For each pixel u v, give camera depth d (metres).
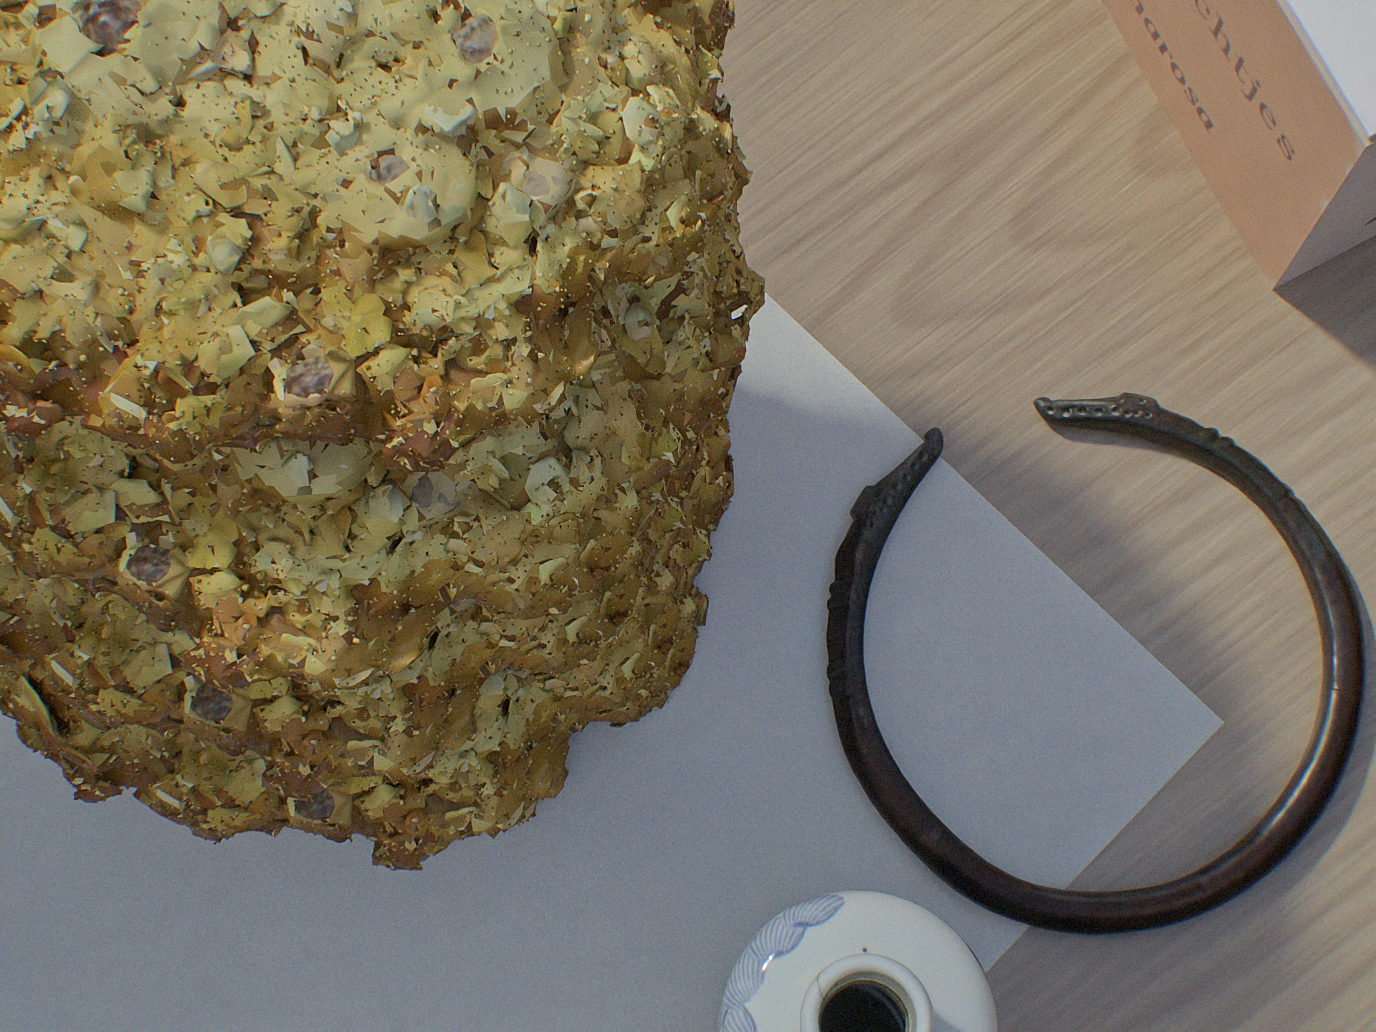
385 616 0.367
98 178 0.341
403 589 0.363
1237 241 0.477
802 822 0.461
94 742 0.425
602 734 0.463
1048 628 0.466
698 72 0.365
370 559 0.362
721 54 0.369
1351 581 0.465
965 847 0.455
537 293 0.344
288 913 0.458
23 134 0.344
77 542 0.368
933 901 0.459
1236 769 0.462
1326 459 0.471
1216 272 0.476
